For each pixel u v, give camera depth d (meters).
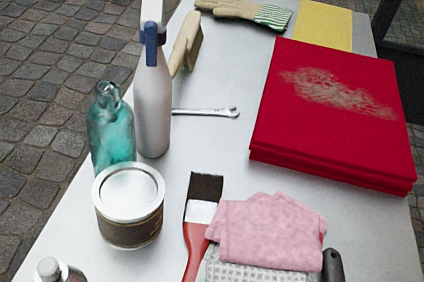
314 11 1.056
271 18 0.947
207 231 0.489
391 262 0.530
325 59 0.803
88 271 0.468
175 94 0.731
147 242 0.494
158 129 0.566
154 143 0.584
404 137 0.654
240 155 0.638
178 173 0.595
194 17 0.830
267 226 0.499
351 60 0.813
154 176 0.486
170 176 0.589
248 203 0.526
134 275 0.472
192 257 0.483
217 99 0.736
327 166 0.603
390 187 0.614
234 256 0.455
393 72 0.800
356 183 0.618
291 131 0.629
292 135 0.622
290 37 0.944
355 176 0.604
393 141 0.643
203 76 0.783
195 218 0.521
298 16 1.017
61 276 0.316
